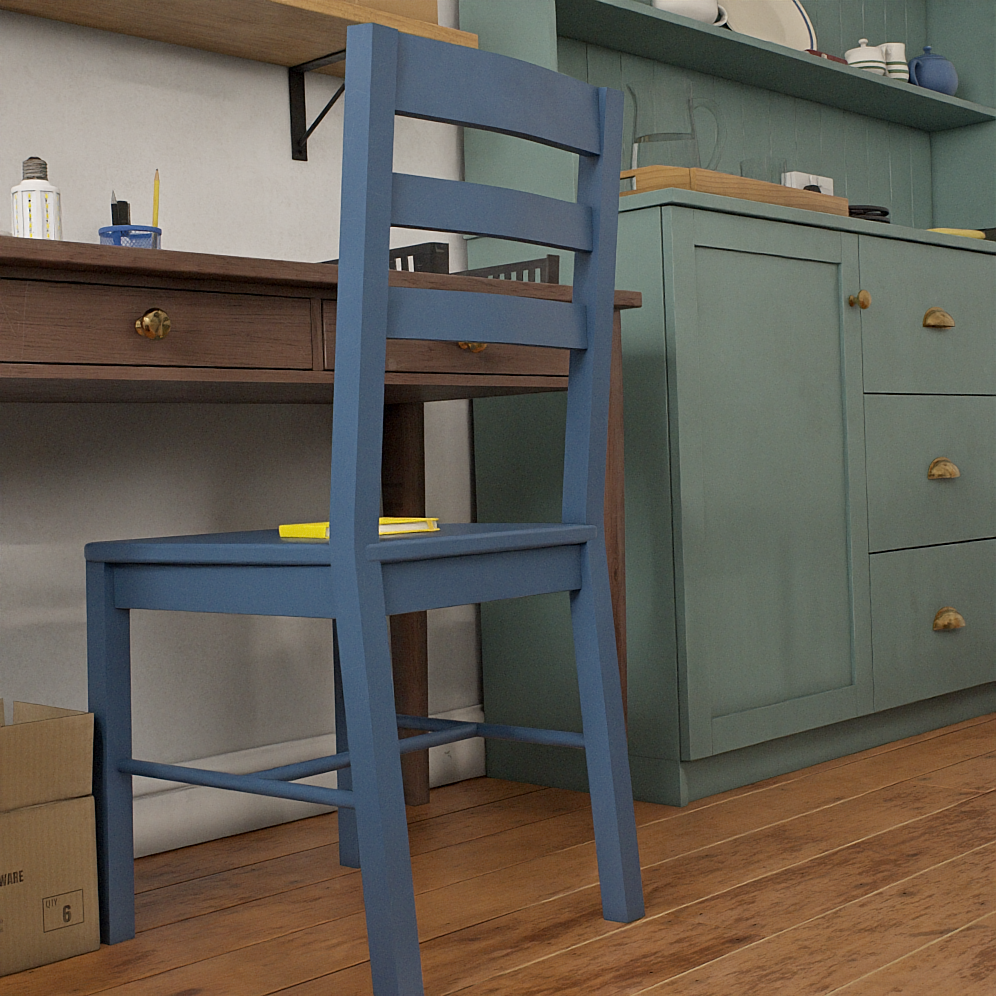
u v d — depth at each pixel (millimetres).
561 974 1597
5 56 2037
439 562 1603
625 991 1538
